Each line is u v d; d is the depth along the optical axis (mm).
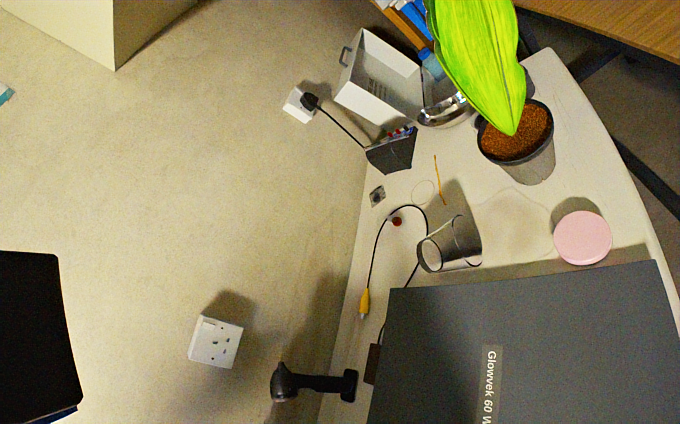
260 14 781
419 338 379
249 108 642
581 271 229
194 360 375
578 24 387
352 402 420
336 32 1033
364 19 1276
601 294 200
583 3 377
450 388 293
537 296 263
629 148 615
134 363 340
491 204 402
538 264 292
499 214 381
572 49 925
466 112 508
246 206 562
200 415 368
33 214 309
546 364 215
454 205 471
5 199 284
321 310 593
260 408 433
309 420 479
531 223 326
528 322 257
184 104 538
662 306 145
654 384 125
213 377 408
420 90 919
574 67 896
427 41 1029
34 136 332
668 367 122
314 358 541
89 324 319
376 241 612
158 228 439
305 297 579
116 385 310
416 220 540
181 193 484
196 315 432
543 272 281
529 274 297
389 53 989
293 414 465
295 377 386
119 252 385
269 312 518
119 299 362
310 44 888
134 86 474
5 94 306
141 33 460
